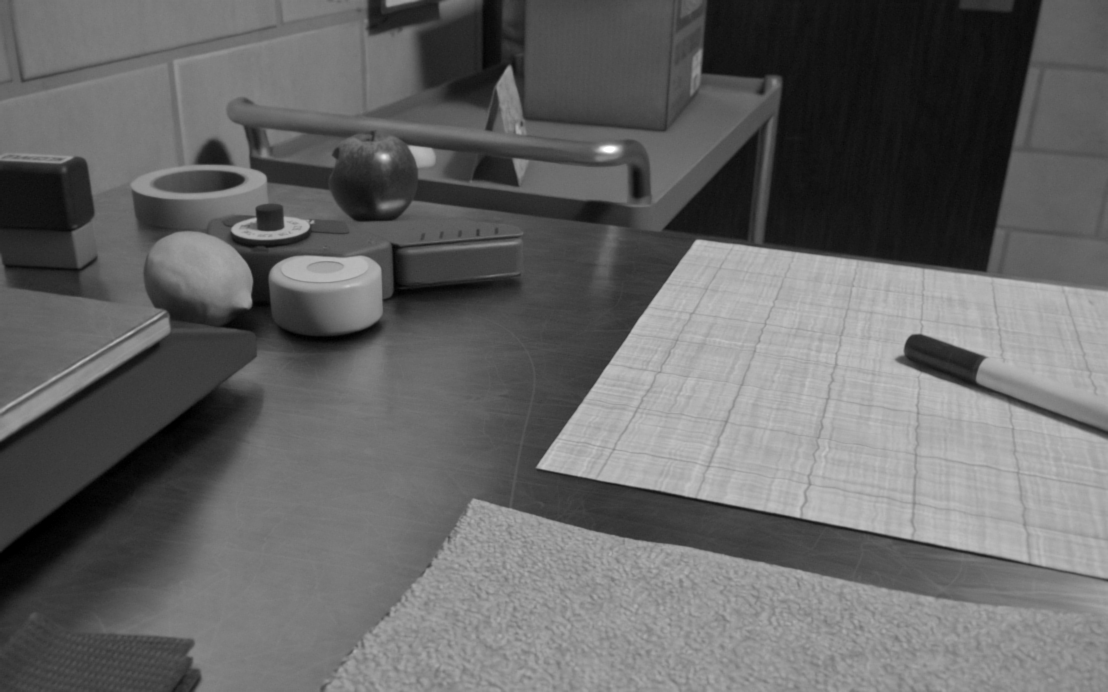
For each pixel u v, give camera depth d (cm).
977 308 75.6
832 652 41.2
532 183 115.2
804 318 72.8
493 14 181.5
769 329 70.8
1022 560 47.1
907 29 246.6
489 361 65.2
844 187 264.8
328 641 41.0
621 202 109.4
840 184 264.9
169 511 48.9
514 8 392.8
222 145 115.4
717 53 263.6
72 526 47.5
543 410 59.4
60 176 74.5
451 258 74.6
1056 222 263.5
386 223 77.8
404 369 63.8
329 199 96.5
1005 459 55.5
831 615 43.2
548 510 50.0
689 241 88.3
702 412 59.3
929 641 41.9
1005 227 267.9
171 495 50.2
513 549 46.8
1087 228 261.8
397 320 70.8
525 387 62.0
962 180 254.6
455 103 154.5
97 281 75.7
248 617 42.1
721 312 73.3
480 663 39.9
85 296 73.0
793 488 52.1
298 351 65.7
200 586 43.9
